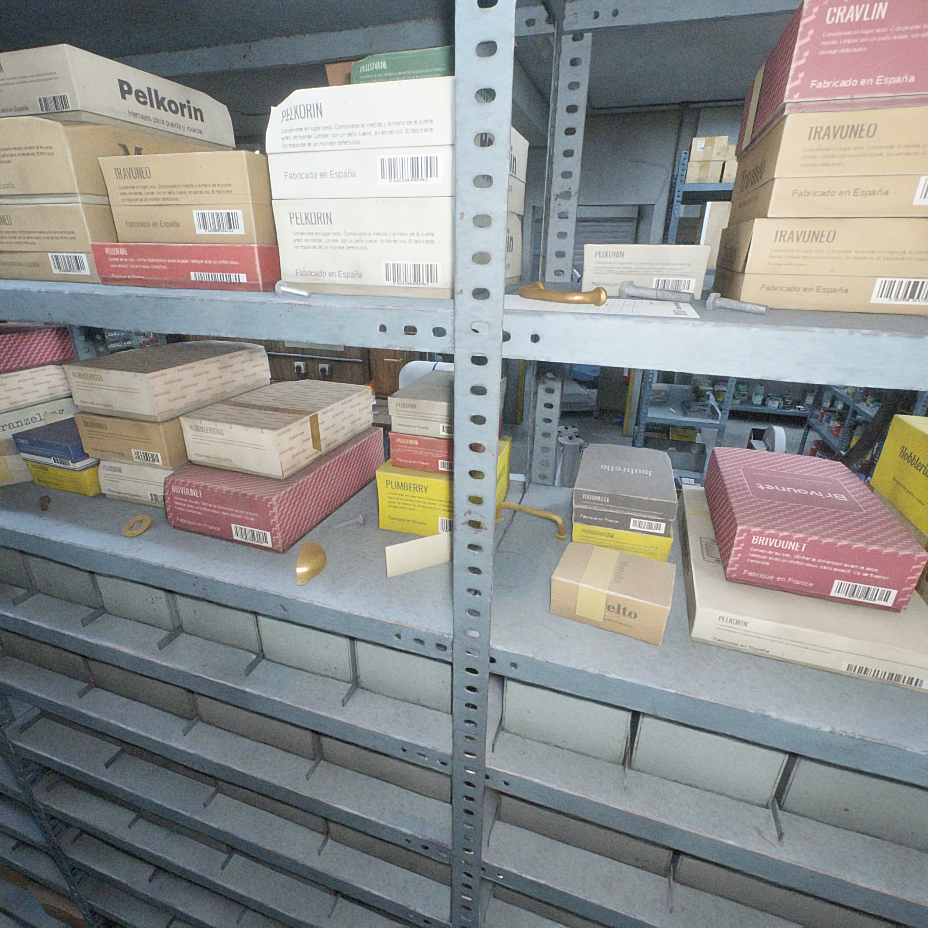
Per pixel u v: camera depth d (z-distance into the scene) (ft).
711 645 1.681
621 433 17.770
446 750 1.939
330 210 1.539
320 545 2.213
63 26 2.316
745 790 1.747
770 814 1.736
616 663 1.602
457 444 1.423
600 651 1.649
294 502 2.157
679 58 10.071
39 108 1.886
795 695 1.496
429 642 1.747
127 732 2.675
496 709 2.115
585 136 14.620
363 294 1.614
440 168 1.399
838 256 1.313
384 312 1.356
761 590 1.725
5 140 1.842
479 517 1.488
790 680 1.548
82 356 3.447
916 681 1.495
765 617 1.592
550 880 2.042
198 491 2.160
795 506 1.800
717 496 2.073
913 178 1.204
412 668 2.054
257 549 2.178
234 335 1.535
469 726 1.826
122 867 3.573
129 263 1.813
